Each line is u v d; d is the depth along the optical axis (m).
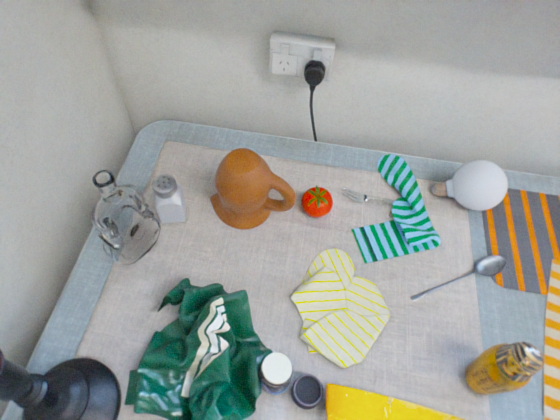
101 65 0.845
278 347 0.649
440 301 0.700
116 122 0.948
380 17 0.700
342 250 0.748
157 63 0.860
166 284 0.700
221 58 0.823
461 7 0.664
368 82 0.812
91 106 0.832
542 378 0.638
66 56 0.726
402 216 0.788
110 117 0.917
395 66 0.772
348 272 0.721
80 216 0.856
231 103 0.917
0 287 0.651
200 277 0.709
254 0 0.712
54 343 0.642
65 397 0.533
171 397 0.585
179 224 0.766
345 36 0.739
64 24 0.706
